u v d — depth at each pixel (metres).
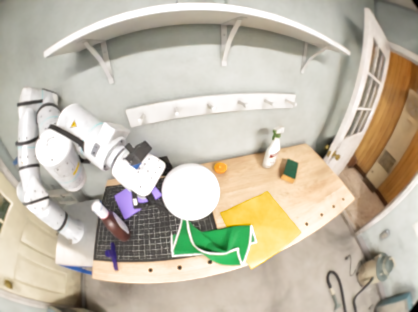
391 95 0.763
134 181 0.281
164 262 0.450
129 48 0.405
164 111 0.601
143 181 0.291
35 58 0.230
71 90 0.418
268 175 0.772
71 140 0.224
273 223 0.555
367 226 0.797
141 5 0.300
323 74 0.625
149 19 0.258
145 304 0.740
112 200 0.664
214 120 0.711
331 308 0.436
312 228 0.498
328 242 1.030
